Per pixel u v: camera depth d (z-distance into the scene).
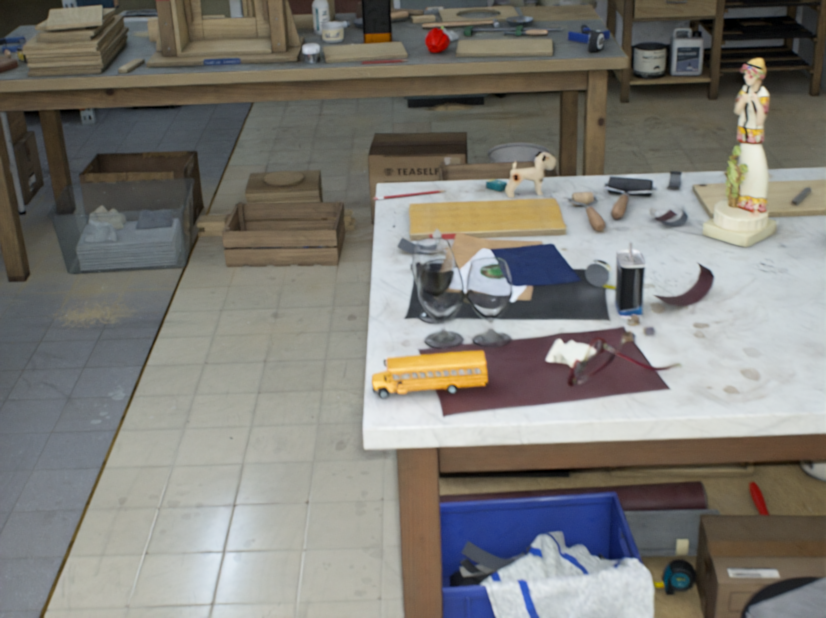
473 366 1.915
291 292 4.311
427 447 1.930
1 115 4.939
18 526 3.065
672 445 1.944
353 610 2.722
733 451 1.950
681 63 6.322
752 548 2.290
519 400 1.912
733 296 2.236
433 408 1.903
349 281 4.380
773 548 2.287
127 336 4.036
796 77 6.685
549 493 2.622
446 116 6.238
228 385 3.701
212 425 3.487
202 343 3.968
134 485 3.217
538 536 2.361
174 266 4.565
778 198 2.649
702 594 2.369
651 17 6.122
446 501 2.611
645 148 5.646
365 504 3.099
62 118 6.469
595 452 1.949
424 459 1.941
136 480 3.239
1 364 3.883
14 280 4.480
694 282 2.299
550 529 2.449
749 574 2.221
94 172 4.976
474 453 1.948
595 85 4.159
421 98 6.324
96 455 3.361
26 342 4.022
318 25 4.495
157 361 3.863
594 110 4.200
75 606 2.769
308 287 4.345
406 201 2.758
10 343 4.019
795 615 1.933
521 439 1.866
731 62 6.416
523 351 2.066
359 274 4.434
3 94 4.167
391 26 4.327
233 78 4.078
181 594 2.796
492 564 2.373
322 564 2.879
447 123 6.125
